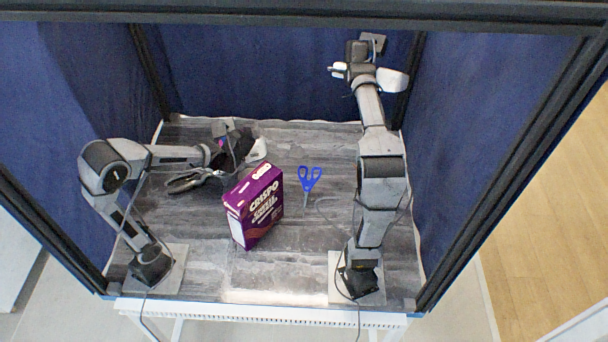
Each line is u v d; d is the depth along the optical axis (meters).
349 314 0.994
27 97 0.750
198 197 1.216
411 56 1.148
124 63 1.136
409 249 1.103
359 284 0.952
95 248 1.015
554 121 0.477
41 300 1.899
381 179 0.704
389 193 0.713
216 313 0.997
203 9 0.391
